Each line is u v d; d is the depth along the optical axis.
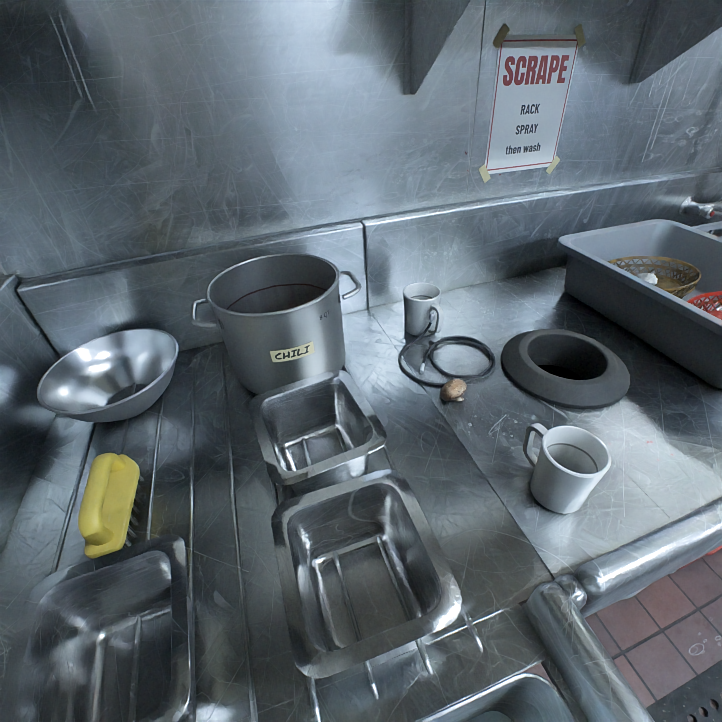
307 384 0.587
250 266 0.756
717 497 0.504
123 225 0.700
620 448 0.579
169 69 0.590
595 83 0.824
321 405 0.617
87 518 0.446
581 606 0.378
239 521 0.521
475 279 1.007
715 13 0.663
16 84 0.538
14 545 0.504
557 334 0.776
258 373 0.670
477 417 0.647
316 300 0.609
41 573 0.473
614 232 0.943
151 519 0.529
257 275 0.774
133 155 0.642
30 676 0.314
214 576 0.464
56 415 0.705
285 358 0.645
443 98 0.747
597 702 0.320
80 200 0.654
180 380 0.767
